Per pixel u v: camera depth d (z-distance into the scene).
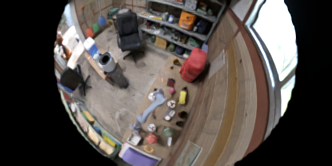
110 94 1.382
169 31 2.273
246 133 0.129
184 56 2.335
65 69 0.389
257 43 0.314
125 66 1.909
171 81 1.095
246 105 0.245
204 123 0.484
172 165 0.254
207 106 0.613
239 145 0.105
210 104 0.587
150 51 2.362
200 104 0.770
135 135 0.572
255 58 0.307
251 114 0.179
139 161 0.301
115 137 0.783
